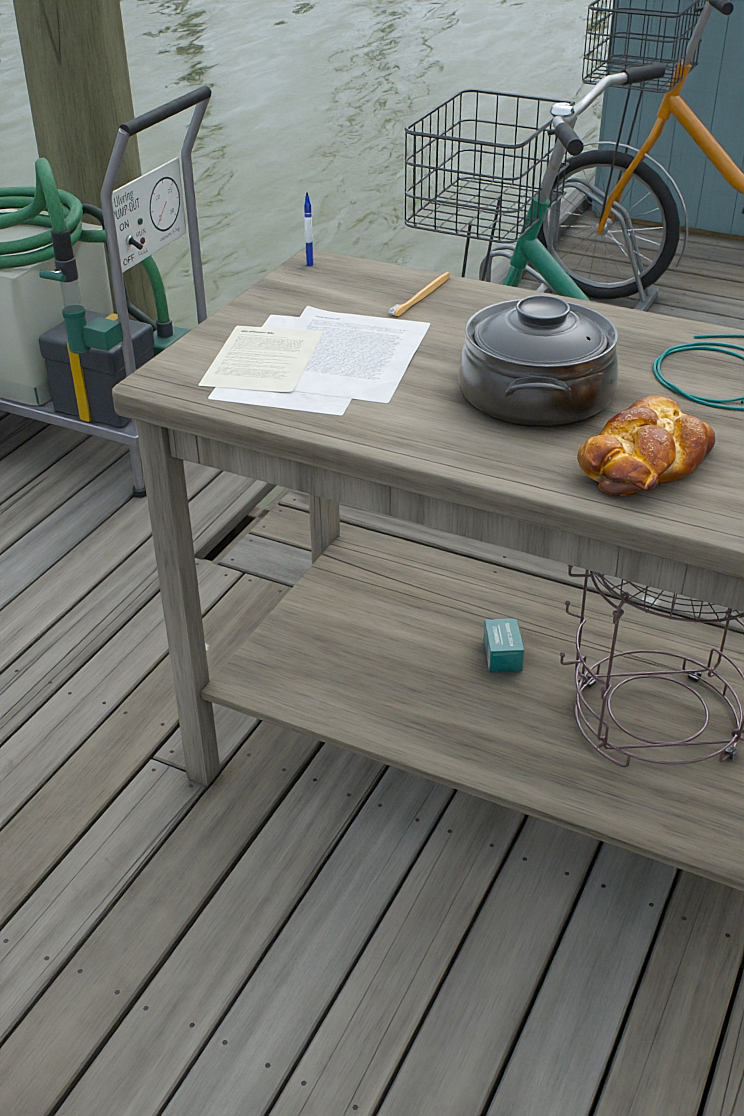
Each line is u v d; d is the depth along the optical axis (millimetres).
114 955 2029
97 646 2671
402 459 1661
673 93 3611
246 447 1760
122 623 2736
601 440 1579
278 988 1975
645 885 2133
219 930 2067
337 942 2045
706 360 1886
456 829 2240
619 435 1611
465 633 2321
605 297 4067
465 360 1746
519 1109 1806
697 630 2694
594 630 2324
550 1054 1876
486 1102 1829
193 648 2133
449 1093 1828
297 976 1993
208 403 1793
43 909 2107
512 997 1959
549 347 1681
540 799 1980
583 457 1585
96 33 3337
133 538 2999
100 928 2073
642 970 2165
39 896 2129
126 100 3512
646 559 1598
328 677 2224
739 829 1925
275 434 1722
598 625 2336
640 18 4218
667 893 2122
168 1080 1849
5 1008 1952
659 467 1555
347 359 1897
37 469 3263
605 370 1704
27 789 2332
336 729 2115
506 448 1682
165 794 2319
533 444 1689
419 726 2119
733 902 2103
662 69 2685
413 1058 1875
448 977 1990
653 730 2105
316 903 2110
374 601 2403
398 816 2267
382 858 2188
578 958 2015
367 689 2197
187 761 2315
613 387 1736
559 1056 1874
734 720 2123
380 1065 1865
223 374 1864
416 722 2127
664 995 1958
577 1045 1888
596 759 2051
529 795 1987
